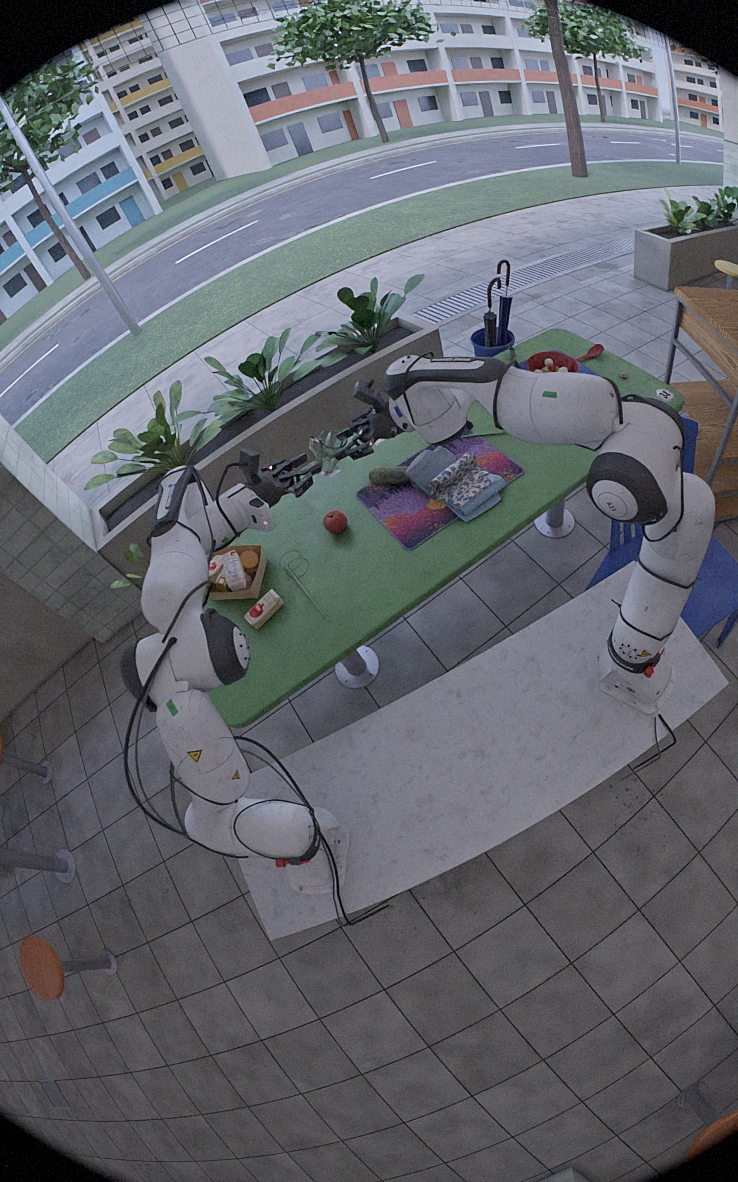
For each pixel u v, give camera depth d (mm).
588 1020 1051
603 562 1490
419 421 801
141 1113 1008
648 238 2577
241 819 727
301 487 962
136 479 2201
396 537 1261
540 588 1908
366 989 1302
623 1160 591
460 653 1863
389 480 1328
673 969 1054
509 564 1998
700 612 1245
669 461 526
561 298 3000
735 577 1258
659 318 2668
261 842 705
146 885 1658
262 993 1348
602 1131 731
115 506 2227
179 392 1975
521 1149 774
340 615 1190
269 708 1133
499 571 1994
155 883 1657
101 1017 1325
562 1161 682
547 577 1924
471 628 1902
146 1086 1109
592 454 1246
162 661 657
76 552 1912
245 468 895
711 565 1303
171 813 1808
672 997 994
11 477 1470
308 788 1115
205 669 668
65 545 1850
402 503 1314
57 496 1840
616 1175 541
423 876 949
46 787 2018
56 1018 1316
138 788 1900
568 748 1010
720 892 1140
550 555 1969
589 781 959
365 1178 783
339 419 2311
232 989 1370
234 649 681
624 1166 565
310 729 1860
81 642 2385
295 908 968
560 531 2003
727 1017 853
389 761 1103
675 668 1021
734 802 1283
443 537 1228
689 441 1208
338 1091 1073
